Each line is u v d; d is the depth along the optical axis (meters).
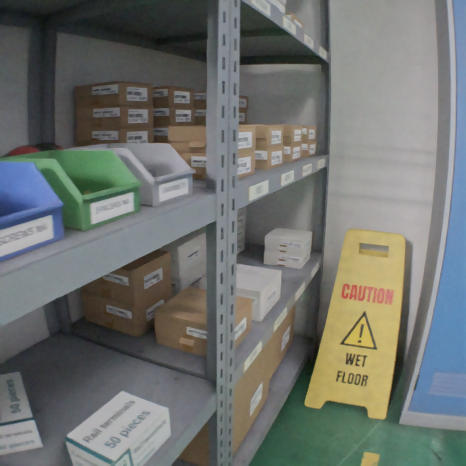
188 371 0.799
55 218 0.377
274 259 1.410
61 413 0.629
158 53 1.191
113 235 0.421
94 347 0.864
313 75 1.506
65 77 0.864
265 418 1.155
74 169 0.538
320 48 1.221
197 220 0.592
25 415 0.529
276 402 1.234
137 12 0.817
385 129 1.440
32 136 0.797
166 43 1.132
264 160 0.936
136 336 0.924
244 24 0.962
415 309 1.528
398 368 1.543
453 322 1.052
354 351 1.297
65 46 0.842
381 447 1.101
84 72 0.919
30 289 0.319
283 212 1.678
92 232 0.414
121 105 0.833
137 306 0.910
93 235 0.404
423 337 1.099
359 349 1.291
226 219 0.679
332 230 1.610
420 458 1.021
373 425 1.214
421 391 1.130
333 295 1.338
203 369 0.805
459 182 0.975
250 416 1.094
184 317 0.855
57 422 0.603
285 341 1.491
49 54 0.768
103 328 0.953
